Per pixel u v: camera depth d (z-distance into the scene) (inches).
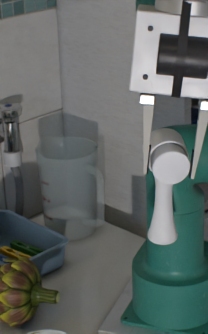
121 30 52.94
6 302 42.51
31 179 59.72
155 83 32.39
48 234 51.17
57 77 58.94
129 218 58.23
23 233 53.13
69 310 45.98
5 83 55.46
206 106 33.05
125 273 49.65
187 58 31.20
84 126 58.77
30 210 60.49
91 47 55.60
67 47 57.46
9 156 55.20
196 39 31.43
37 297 43.51
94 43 55.25
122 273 49.66
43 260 48.84
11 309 42.73
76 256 51.87
